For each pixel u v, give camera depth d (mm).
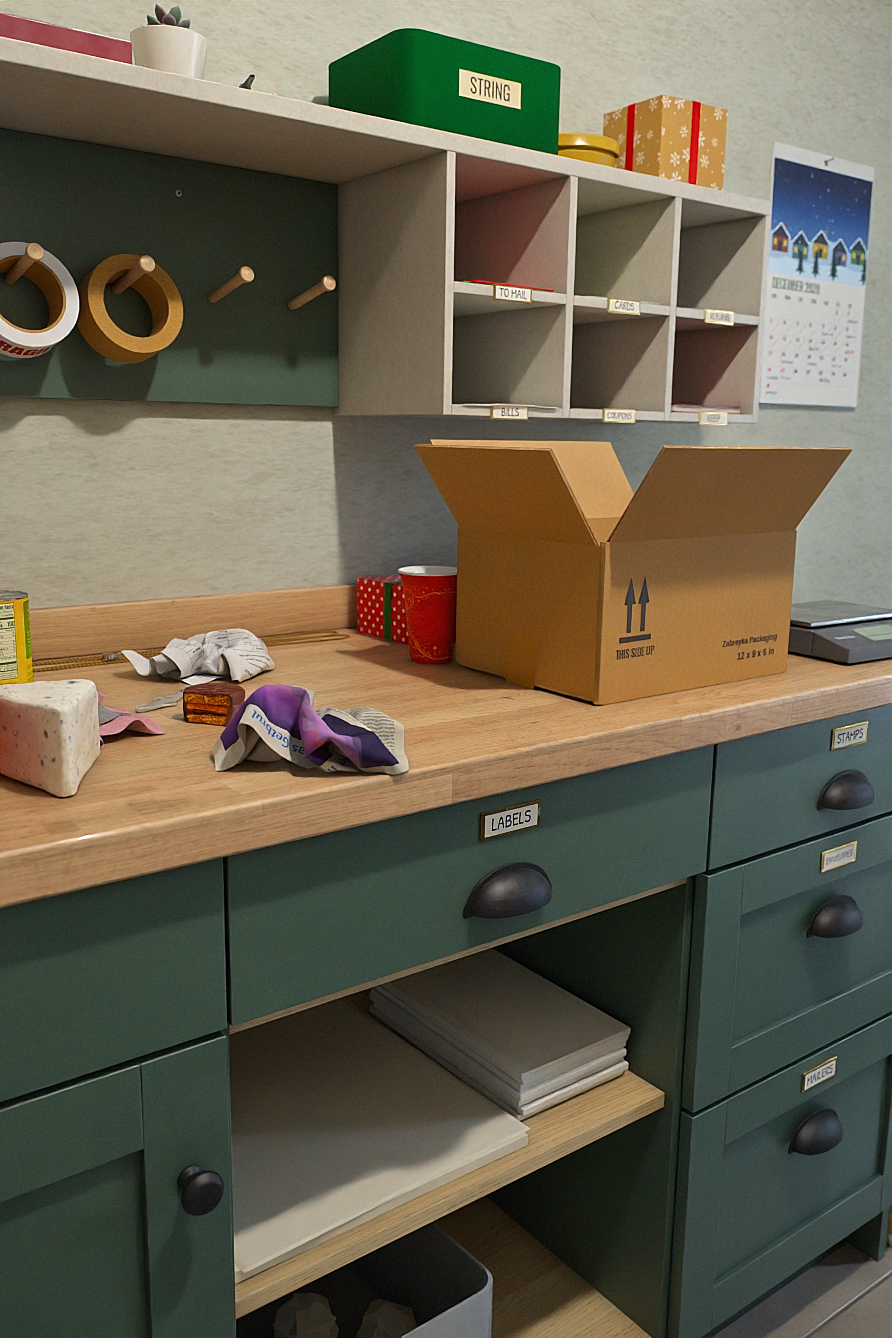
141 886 813
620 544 1128
